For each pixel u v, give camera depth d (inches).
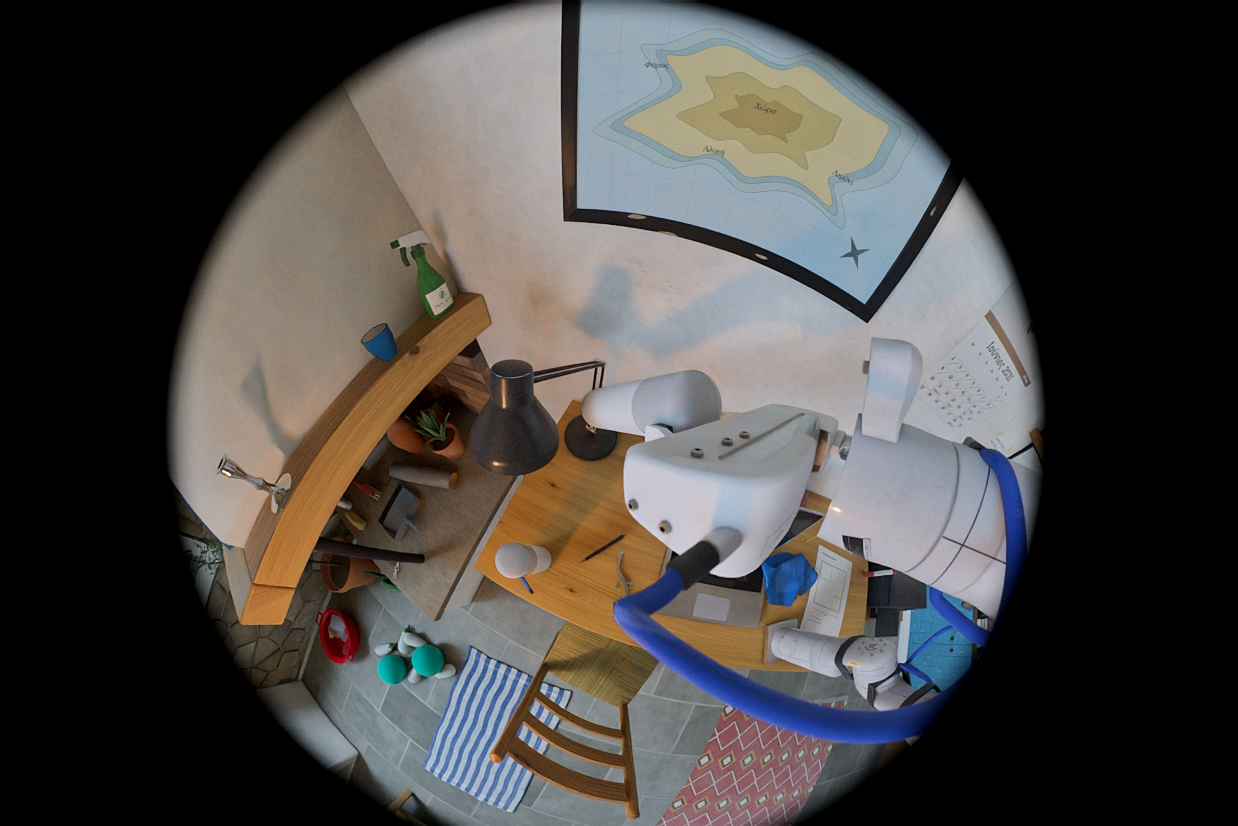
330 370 11.34
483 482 39.09
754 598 17.67
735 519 2.58
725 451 3.85
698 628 16.85
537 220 12.81
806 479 3.17
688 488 3.00
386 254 12.77
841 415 14.89
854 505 2.43
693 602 17.87
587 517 22.84
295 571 7.02
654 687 30.12
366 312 13.05
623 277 14.95
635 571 20.08
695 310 14.90
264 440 6.63
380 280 13.24
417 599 26.11
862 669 5.16
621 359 21.96
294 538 7.43
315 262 7.47
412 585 27.22
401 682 22.93
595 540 21.61
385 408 14.95
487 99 4.88
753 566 2.82
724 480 2.60
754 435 4.50
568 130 6.57
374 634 27.62
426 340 16.77
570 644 23.50
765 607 17.46
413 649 28.60
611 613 17.78
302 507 8.34
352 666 20.45
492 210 12.59
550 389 31.37
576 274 16.00
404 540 31.18
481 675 28.67
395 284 14.65
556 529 21.96
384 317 14.71
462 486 38.26
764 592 18.39
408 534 31.92
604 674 21.30
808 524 15.73
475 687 26.77
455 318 18.87
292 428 8.91
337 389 12.44
